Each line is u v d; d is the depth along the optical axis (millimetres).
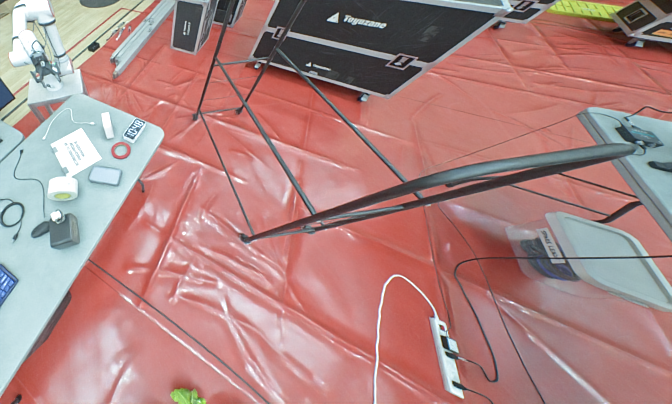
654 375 1031
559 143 1748
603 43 2392
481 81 2199
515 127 1863
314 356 1151
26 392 1153
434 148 1804
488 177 1434
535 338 1130
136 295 1360
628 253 1114
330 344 1173
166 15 3447
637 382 1022
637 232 1363
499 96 2071
